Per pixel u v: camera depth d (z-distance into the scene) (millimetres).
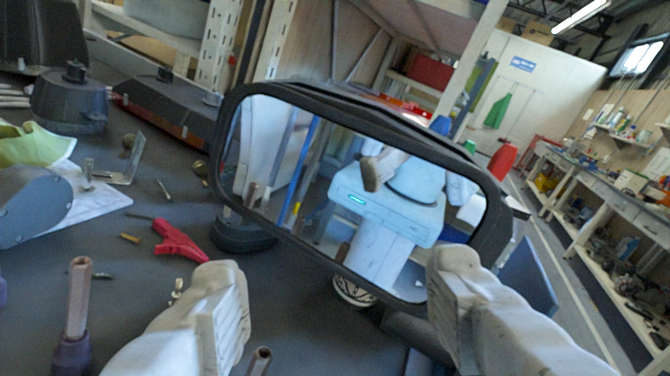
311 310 379
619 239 3943
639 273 3214
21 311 265
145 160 535
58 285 296
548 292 220
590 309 2661
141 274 338
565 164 4606
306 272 434
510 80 7404
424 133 261
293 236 262
